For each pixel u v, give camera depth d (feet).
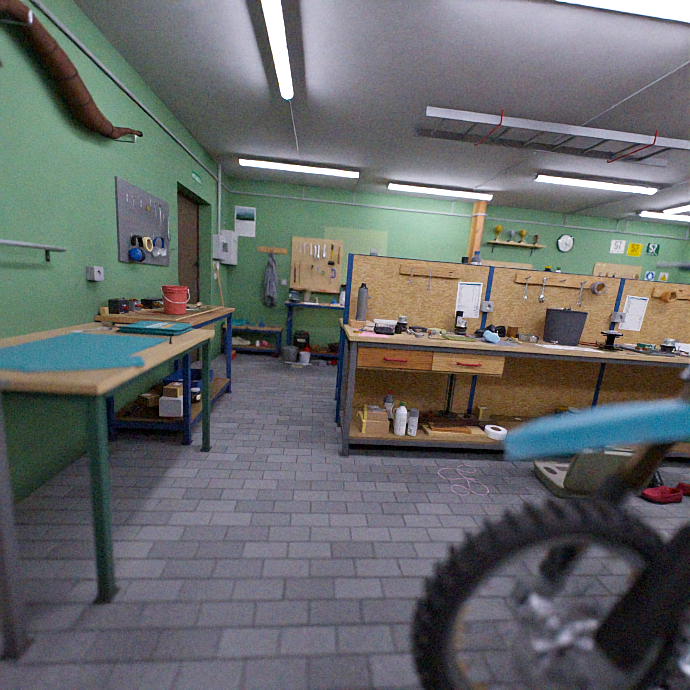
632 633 2.298
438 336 8.317
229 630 3.845
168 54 7.280
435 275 9.069
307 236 17.002
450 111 8.372
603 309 9.678
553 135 9.446
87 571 4.430
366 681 3.461
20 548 4.693
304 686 3.376
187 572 4.538
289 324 16.447
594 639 2.454
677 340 9.651
